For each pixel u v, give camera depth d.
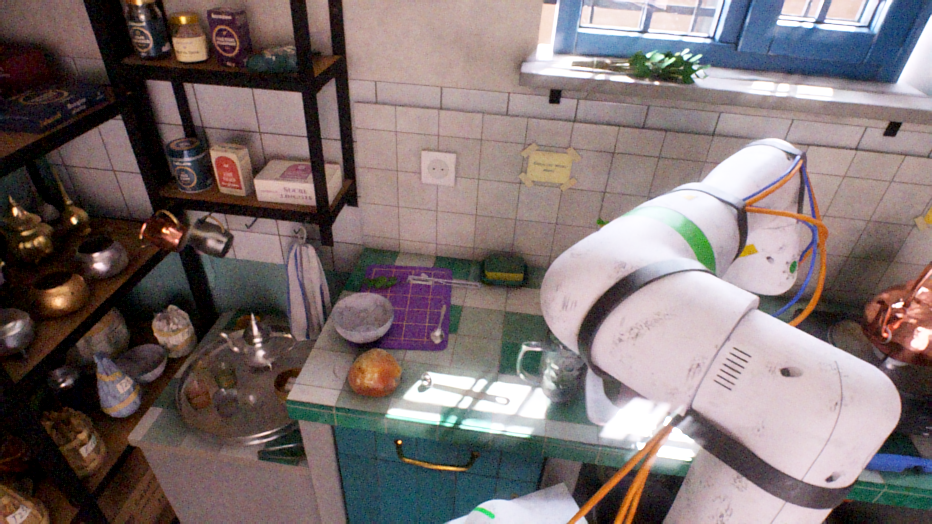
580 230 1.310
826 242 1.233
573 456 0.978
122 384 1.339
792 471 0.384
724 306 0.417
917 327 0.962
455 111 1.181
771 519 0.403
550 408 1.021
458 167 1.258
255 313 1.649
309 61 0.977
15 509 1.050
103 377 1.306
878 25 1.029
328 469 1.175
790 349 0.394
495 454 1.066
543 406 1.024
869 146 1.104
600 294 0.458
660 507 1.535
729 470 0.419
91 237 1.388
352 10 1.097
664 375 0.426
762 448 0.394
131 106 1.189
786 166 0.706
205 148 1.225
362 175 1.308
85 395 1.360
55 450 1.083
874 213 1.175
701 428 0.425
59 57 1.250
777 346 0.397
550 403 1.030
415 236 1.392
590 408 1.019
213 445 1.262
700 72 1.092
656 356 0.427
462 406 1.016
